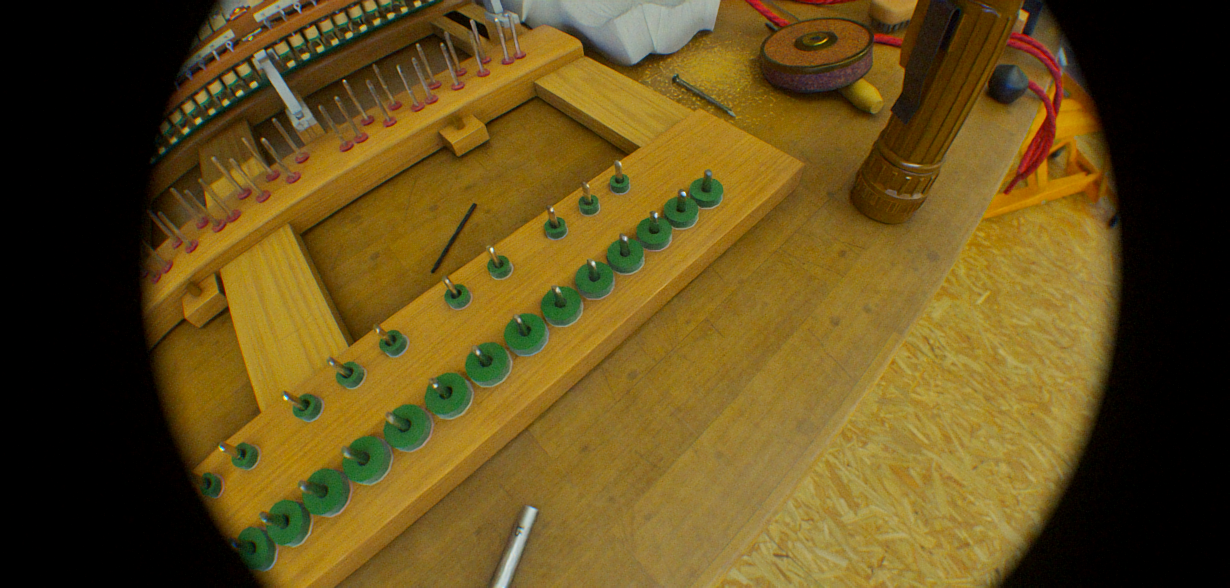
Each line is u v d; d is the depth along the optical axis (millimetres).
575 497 197
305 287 256
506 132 367
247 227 275
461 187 329
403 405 196
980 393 1061
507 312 231
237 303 252
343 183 309
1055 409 1005
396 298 270
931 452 988
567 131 362
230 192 298
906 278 257
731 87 388
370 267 287
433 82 354
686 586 173
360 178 317
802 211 294
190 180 372
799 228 285
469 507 196
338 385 210
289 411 202
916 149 236
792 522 928
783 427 210
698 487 197
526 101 393
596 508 194
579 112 352
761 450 205
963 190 298
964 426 1015
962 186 301
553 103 376
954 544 857
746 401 220
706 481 198
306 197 294
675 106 343
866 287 255
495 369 204
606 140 352
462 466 191
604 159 338
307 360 226
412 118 332
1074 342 1111
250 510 172
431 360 217
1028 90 377
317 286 256
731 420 214
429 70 346
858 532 902
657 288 235
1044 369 1077
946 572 824
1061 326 1147
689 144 305
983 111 355
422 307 236
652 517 190
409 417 192
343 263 291
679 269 241
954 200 293
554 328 224
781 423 212
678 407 220
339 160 307
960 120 217
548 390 208
